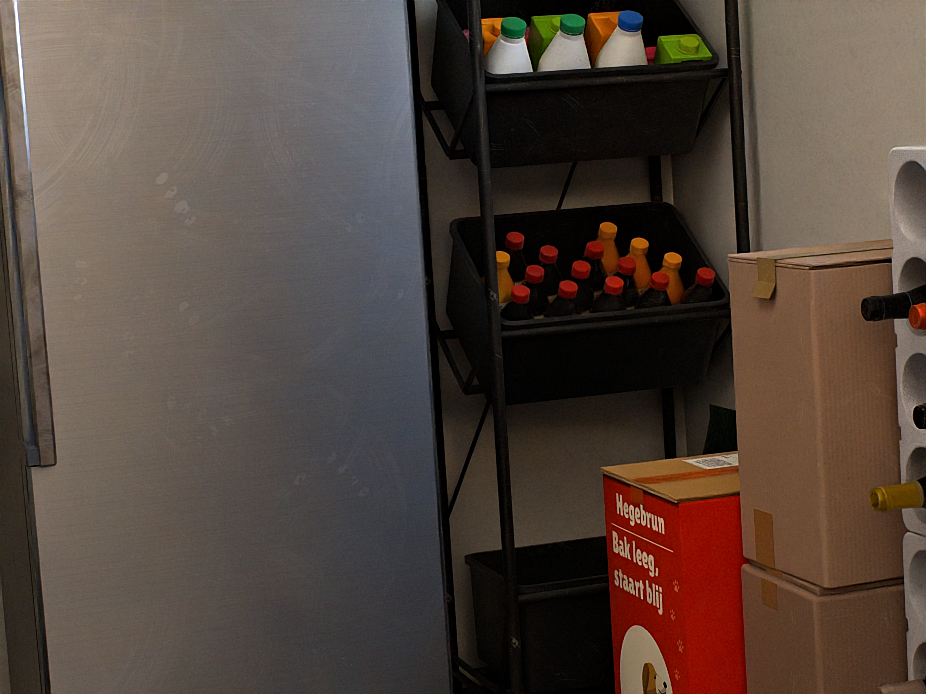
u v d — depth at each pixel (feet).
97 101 9.887
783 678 9.388
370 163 10.302
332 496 10.397
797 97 11.286
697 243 12.236
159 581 10.179
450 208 12.554
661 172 12.931
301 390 10.302
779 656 9.406
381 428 10.440
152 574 10.166
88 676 10.118
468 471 12.735
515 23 11.326
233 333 10.177
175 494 10.164
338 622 10.464
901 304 8.649
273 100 10.133
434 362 12.502
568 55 11.451
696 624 9.755
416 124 12.339
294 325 10.263
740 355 9.524
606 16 11.859
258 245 10.175
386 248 10.365
